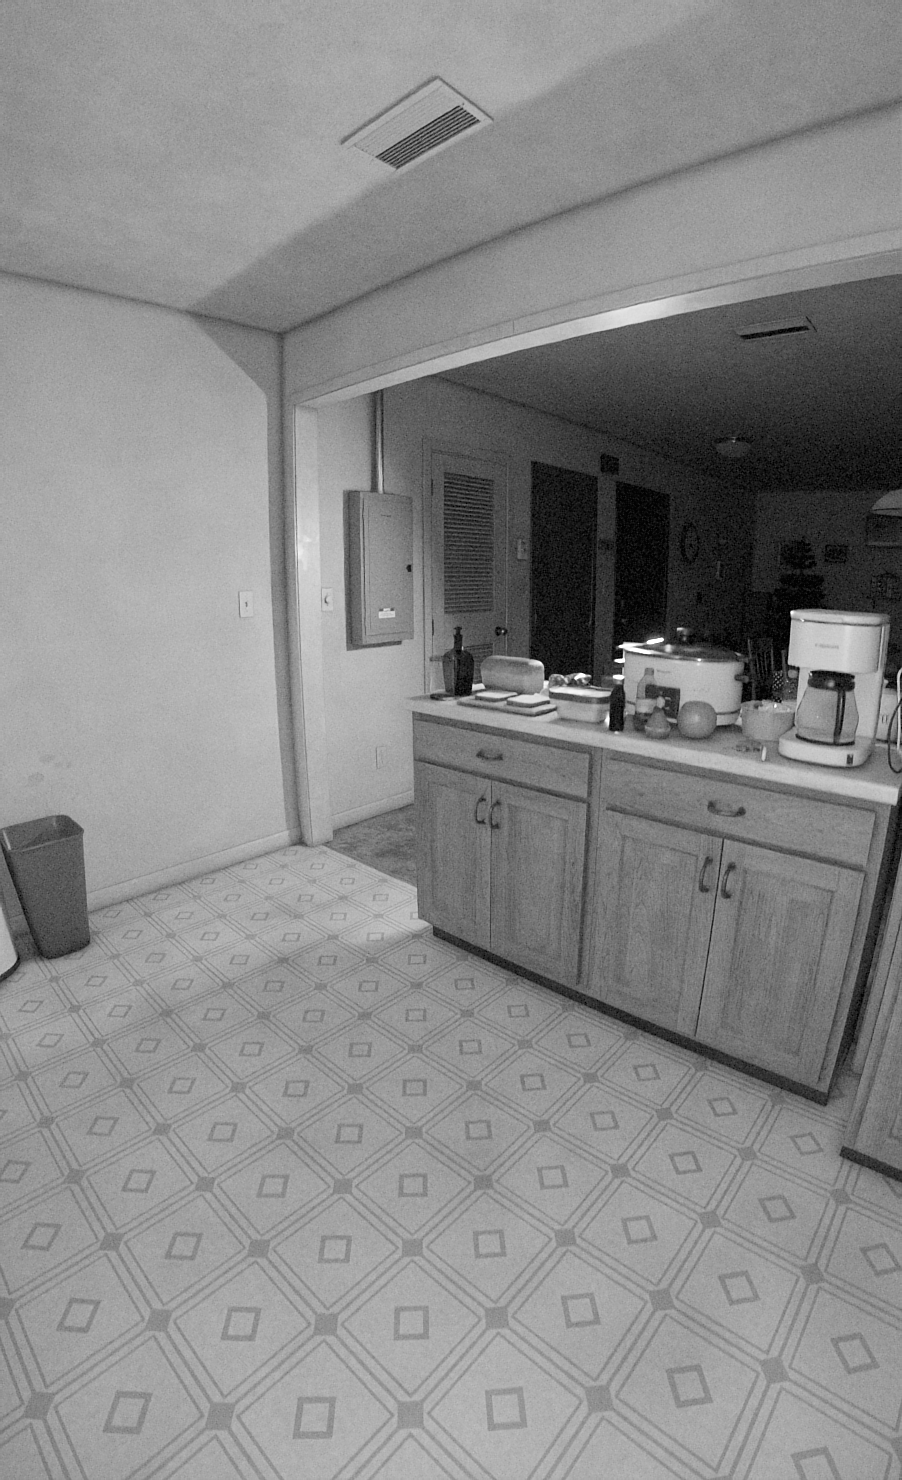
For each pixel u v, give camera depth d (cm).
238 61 111.8
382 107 129.2
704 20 101.5
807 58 108.2
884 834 129.4
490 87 123.2
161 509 251.4
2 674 215.5
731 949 156.0
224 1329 101.1
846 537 706.4
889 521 670.3
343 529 323.3
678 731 172.1
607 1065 175.3
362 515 319.3
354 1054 179.8
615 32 106.2
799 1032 147.4
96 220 166.4
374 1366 96.6
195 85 117.5
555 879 190.1
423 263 211.4
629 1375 94.7
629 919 175.0
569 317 182.4
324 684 330.7
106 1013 190.3
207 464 262.7
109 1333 97.9
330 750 340.2
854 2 93.3
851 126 124.2
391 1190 134.4
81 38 100.7
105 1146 140.1
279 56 111.5
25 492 210.7
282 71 115.8
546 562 457.2
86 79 111.5
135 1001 197.6
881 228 126.1
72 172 142.3
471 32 107.2
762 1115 153.1
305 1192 132.7
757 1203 127.7
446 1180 137.5
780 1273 111.1
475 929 216.0
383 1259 117.5
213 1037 183.5
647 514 560.0
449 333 214.2
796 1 94.8
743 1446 82.5
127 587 246.6
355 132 138.0
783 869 144.0
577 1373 95.5
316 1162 141.3
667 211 157.1
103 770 250.6
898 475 576.9
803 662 138.3
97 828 251.6
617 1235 122.5
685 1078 168.5
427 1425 87.5
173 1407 87.3
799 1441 82.3
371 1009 200.9
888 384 315.4
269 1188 133.1
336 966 224.2
